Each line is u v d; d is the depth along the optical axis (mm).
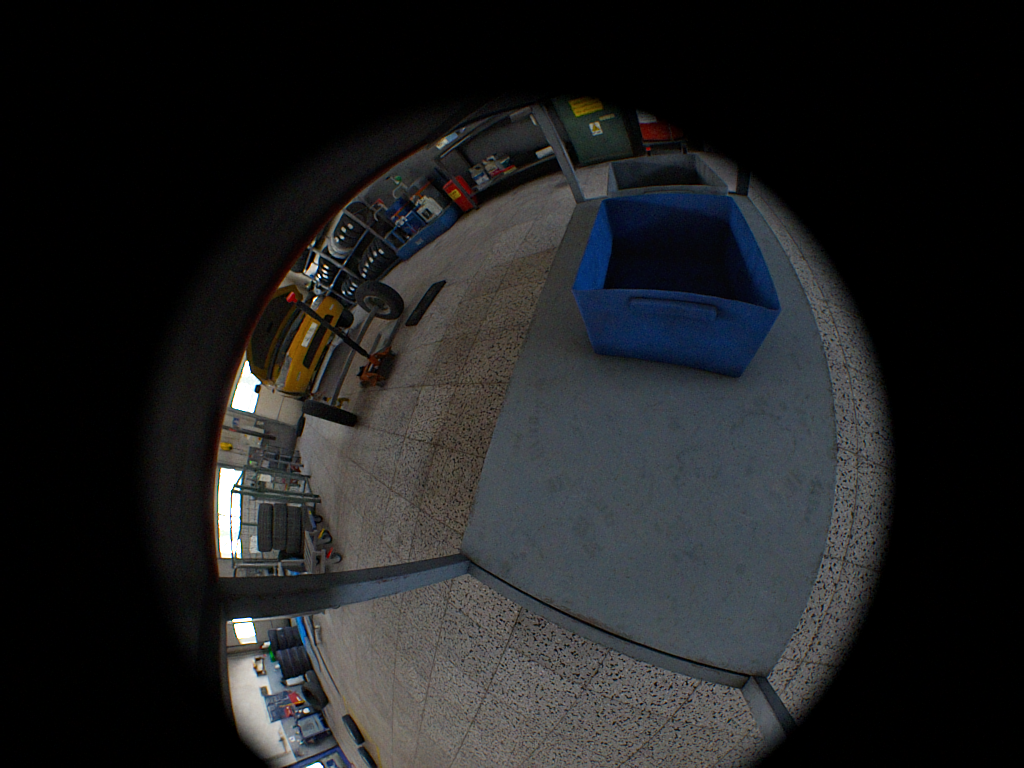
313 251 1940
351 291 3261
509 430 479
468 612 711
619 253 389
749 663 160
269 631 2511
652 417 332
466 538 493
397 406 1197
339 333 861
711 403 278
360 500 1292
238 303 59
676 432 308
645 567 302
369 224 1752
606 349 367
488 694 605
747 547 218
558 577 373
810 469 166
